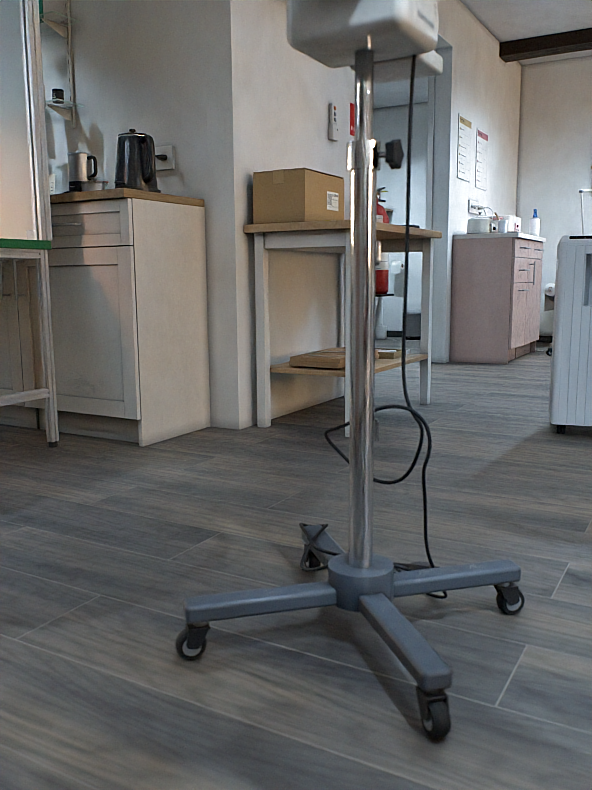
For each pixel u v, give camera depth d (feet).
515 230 17.800
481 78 17.512
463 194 16.963
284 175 8.928
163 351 8.795
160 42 9.257
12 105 8.285
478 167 17.773
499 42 18.617
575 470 7.412
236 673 3.660
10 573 4.924
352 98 11.647
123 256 8.237
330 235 8.791
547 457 7.950
